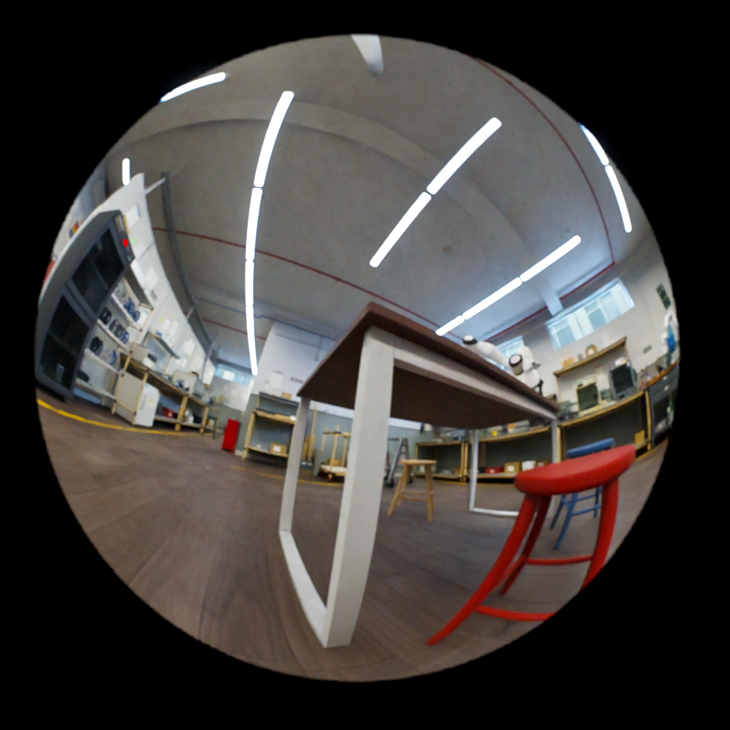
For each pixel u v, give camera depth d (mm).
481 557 436
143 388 1417
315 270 2780
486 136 687
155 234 1880
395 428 4125
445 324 3651
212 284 3255
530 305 2640
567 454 487
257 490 1247
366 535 224
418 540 733
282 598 228
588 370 1658
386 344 365
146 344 1914
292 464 811
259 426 3013
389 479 2427
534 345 2809
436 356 417
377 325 364
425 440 4349
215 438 3817
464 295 2888
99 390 764
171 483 659
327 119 864
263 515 817
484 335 3718
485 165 1082
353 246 2439
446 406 821
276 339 3690
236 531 537
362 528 227
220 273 2986
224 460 1918
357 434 287
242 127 831
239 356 6626
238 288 3365
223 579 213
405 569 458
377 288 3107
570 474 129
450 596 241
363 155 1316
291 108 698
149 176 815
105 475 227
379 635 115
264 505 977
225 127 747
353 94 637
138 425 1351
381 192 1701
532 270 1844
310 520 923
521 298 2580
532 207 1251
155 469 687
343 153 1306
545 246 1608
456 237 2028
